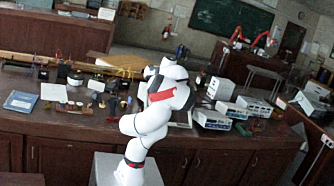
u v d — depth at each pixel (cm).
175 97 118.5
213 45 879.1
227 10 839.6
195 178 231.4
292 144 260.4
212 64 739.5
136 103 236.9
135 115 139.2
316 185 322.4
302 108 374.0
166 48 834.8
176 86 119.1
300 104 358.3
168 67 134.5
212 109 272.6
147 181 156.5
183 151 213.3
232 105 264.1
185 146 213.5
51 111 183.7
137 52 747.3
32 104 181.1
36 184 150.2
